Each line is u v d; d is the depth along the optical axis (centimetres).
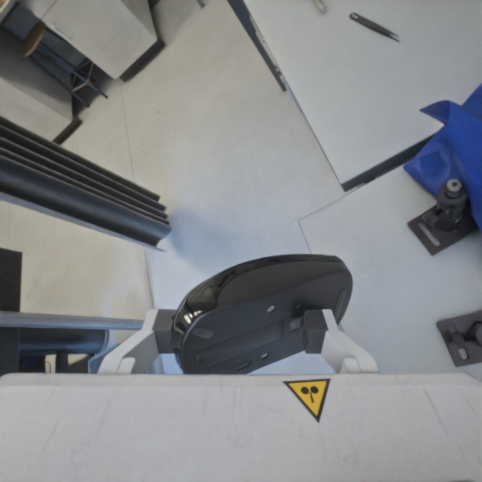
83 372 198.6
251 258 155.8
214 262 167.0
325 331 15.0
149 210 167.2
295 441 9.7
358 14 50.7
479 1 41.3
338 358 14.6
